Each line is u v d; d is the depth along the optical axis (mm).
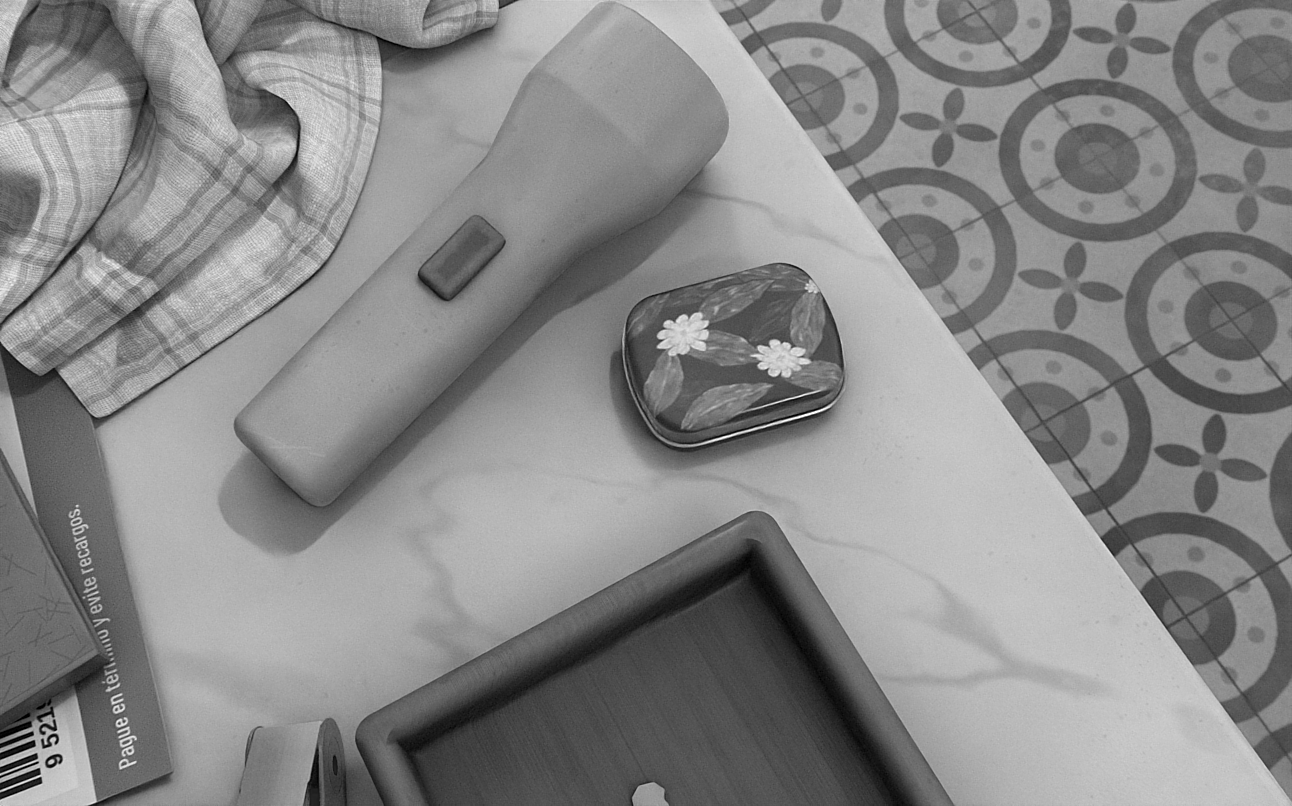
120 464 423
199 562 410
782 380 405
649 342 412
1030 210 1365
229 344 437
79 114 441
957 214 1368
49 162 431
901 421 417
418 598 402
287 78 449
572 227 409
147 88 462
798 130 459
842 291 434
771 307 414
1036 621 391
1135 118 1400
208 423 427
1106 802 372
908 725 382
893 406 419
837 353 407
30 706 387
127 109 452
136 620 401
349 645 398
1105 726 379
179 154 425
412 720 364
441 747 379
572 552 406
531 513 411
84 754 387
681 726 379
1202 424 1271
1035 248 1349
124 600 404
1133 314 1317
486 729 381
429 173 458
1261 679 1180
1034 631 390
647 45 407
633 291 438
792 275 418
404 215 453
